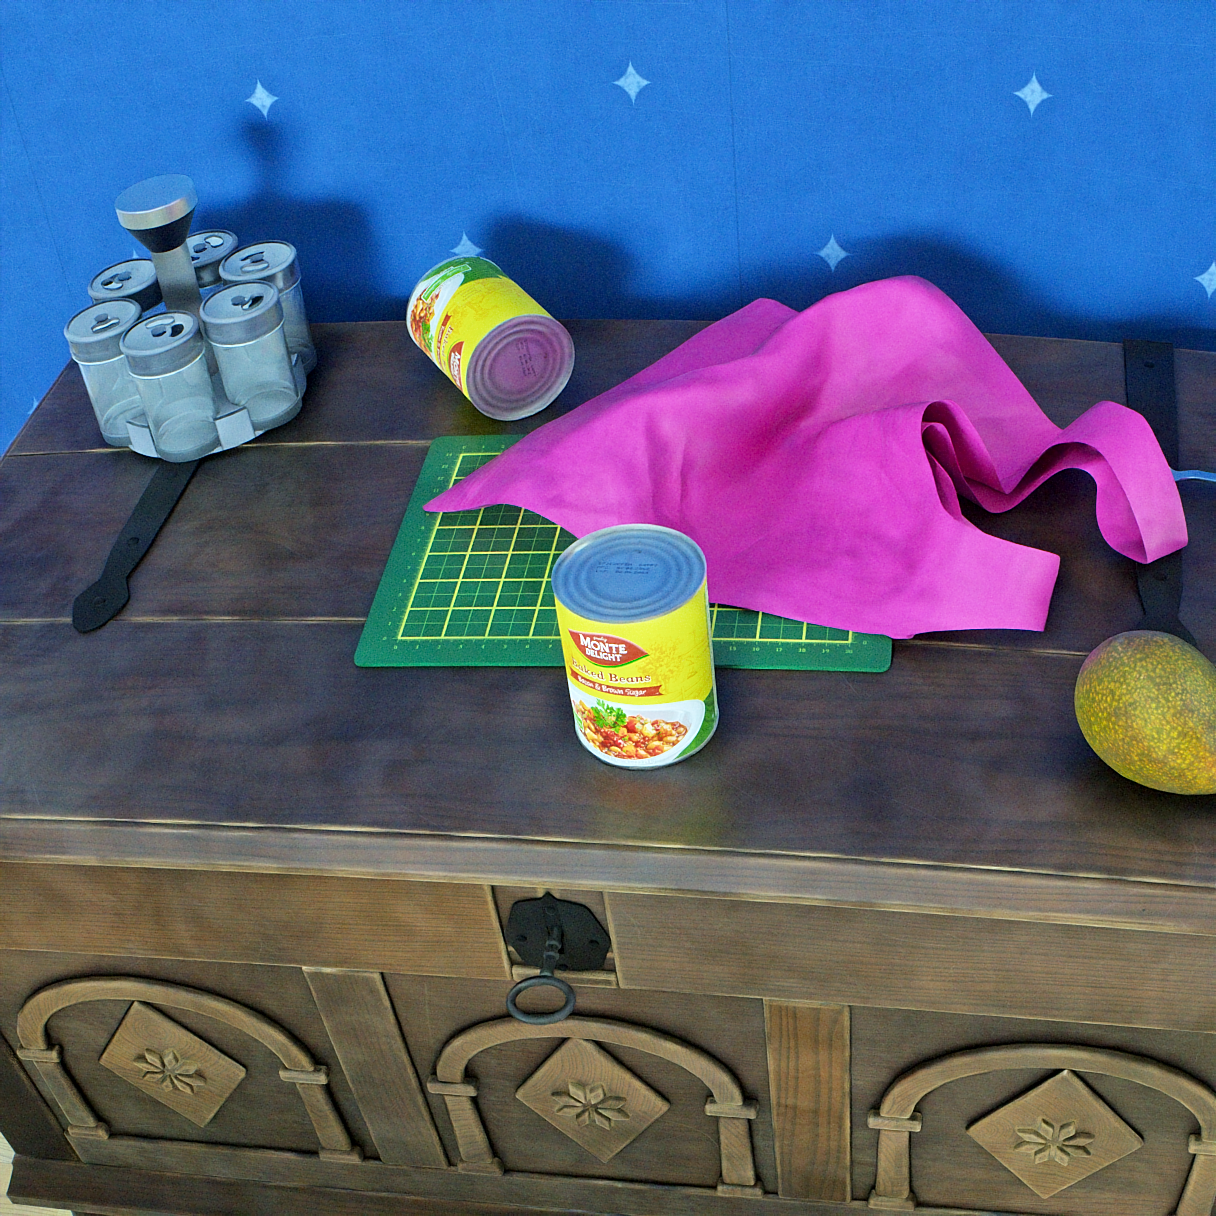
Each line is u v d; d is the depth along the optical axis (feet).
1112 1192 3.616
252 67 3.397
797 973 3.085
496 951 3.115
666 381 3.229
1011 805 2.880
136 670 3.113
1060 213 3.602
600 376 3.614
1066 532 3.289
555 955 3.038
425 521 3.320
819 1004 3.157
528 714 3.013
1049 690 3.034
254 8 3.272
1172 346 3.662
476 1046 3.351
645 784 2.913
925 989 3.087
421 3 3.265
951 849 2.826
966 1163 3.577
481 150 3.574
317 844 2.871
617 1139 3.600
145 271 3.415
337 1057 3.481
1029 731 2.977
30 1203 4.051
